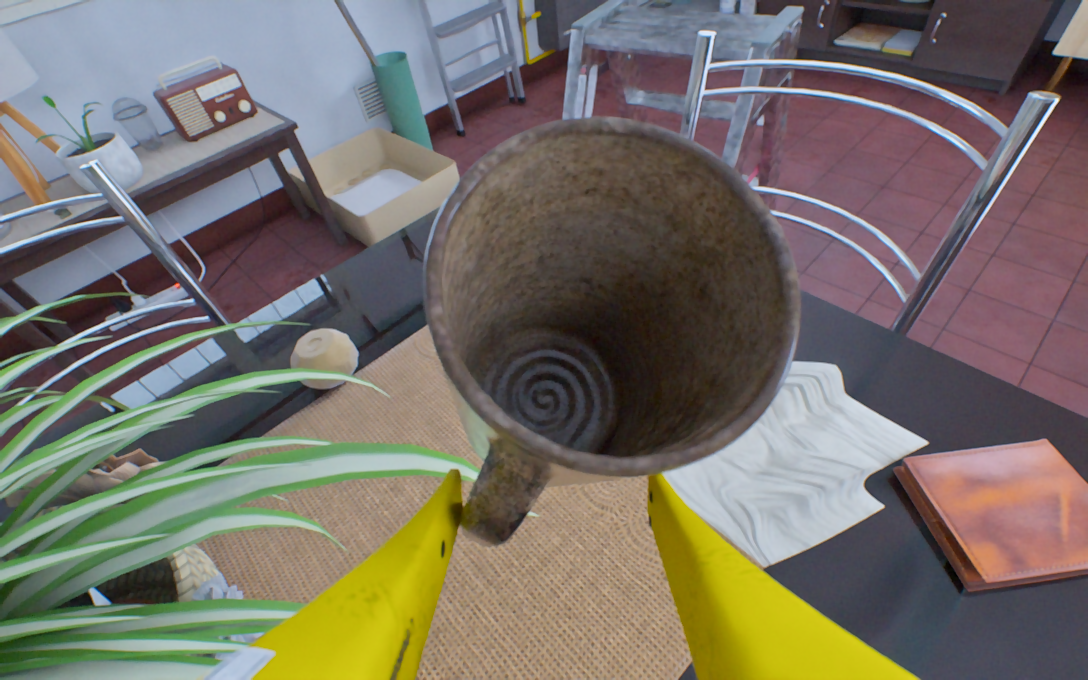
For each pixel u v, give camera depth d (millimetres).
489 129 2553
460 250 126
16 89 1295
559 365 251
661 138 120
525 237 160
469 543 406
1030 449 387
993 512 360
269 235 2150
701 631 101
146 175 1549
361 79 2233
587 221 158
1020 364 1320
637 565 380
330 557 412
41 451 236
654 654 342
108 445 263
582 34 1112
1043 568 335
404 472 277
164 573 394
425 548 116
